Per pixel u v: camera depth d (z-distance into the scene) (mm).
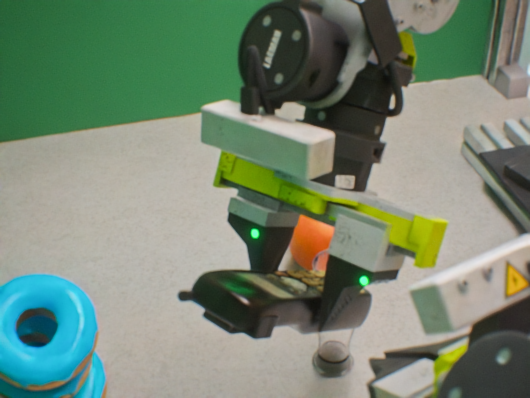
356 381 756
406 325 815
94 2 1013
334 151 546
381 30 500
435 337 801
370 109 550
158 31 1060
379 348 790
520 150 987
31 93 1061
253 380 758
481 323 398
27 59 1032
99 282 867
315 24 493
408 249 537
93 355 690
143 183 1013
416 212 540
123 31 1046
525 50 2417
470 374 343
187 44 1082
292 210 595
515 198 916
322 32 496
